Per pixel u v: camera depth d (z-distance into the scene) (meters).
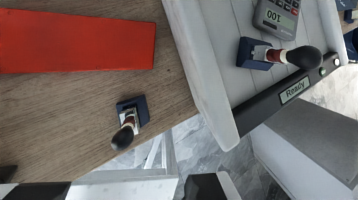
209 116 0.222
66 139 0.275
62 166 0.271
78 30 0.268
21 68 0.235
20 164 0.249
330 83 1.981
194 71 0.221
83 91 0.289
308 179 0.801
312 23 0.355
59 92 0.275
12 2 0.255
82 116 0.287
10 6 0.253
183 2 0.192
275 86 0.279
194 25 0.197
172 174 0.505
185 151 1.108
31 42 0.242
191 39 0.196
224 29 0.248
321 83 1.893
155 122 0.342
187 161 1.111
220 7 0.246
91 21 0.277
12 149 0.246
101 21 0.285
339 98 2.058
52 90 0.271
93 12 0.303
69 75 0.282
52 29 0.253
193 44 0.196
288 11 0.293
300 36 0.333
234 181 1.275
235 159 1.291
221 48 0.243
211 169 1.190
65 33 0.260
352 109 2.195
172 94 0.362
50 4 0.275
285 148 0.928
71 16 0.265
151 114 0.340
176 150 1.081
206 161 1.176
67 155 0.275
